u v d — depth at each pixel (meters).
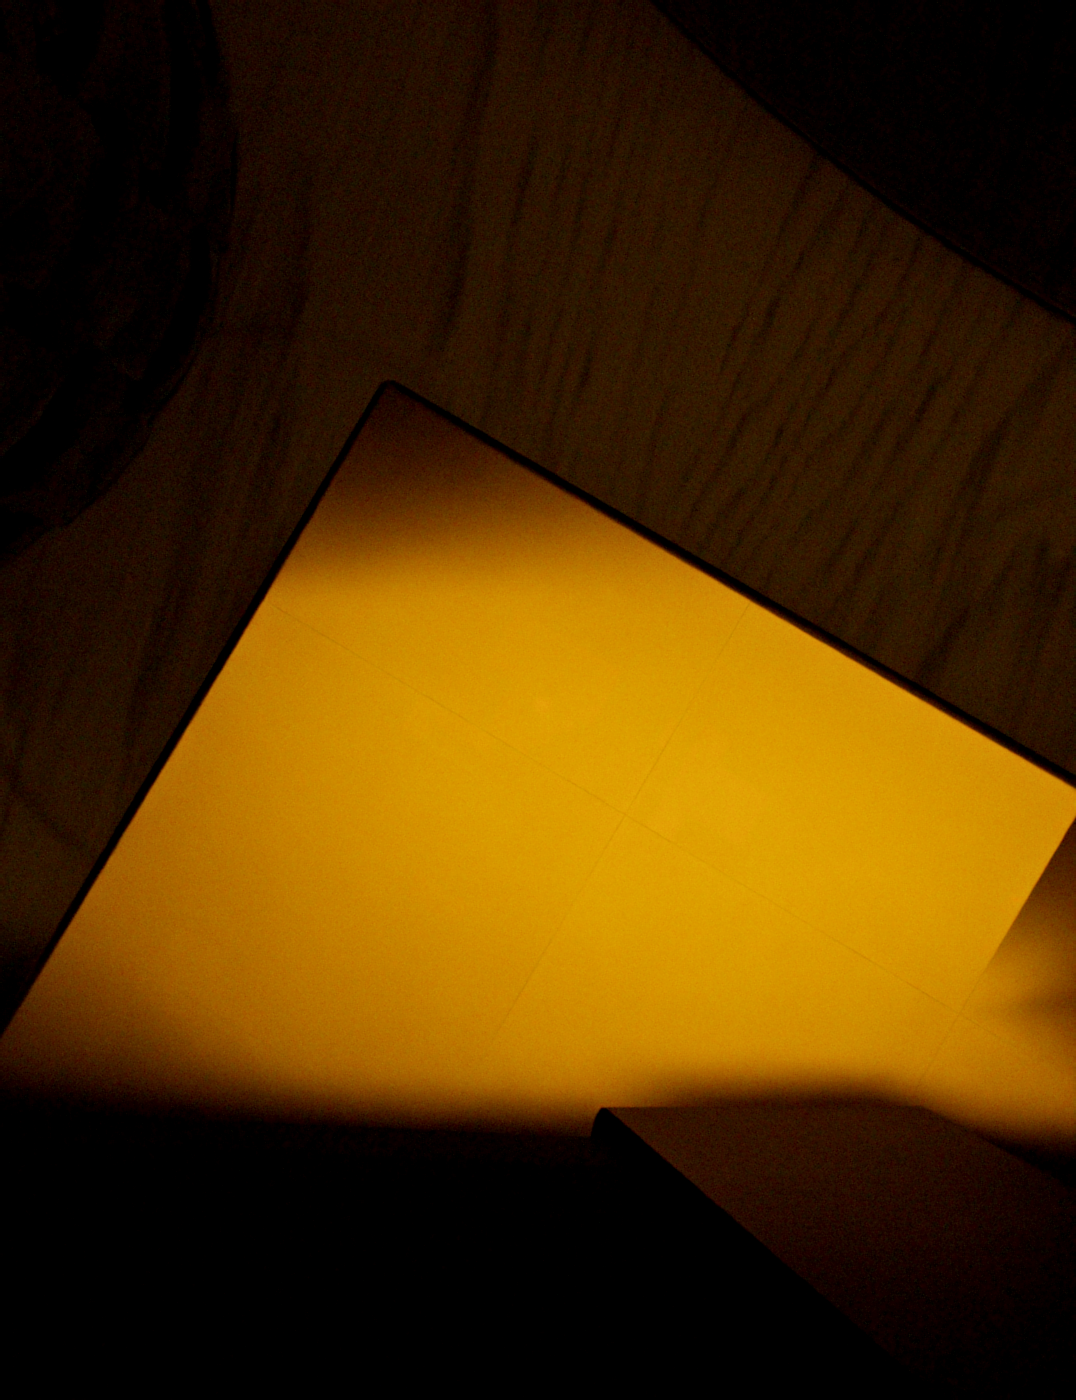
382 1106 0.138
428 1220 0.100
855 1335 0.094
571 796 0.138
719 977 0.137
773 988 0.137
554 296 0.199
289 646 0.140
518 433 0.199
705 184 0.199
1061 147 0.159
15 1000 0.140
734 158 0.199
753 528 0.197
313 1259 0.097
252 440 0.200
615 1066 0.137
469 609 0.139
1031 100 0.155
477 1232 0.100
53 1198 0.101
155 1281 0.095
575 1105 0.137
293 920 0.139
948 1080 0.136
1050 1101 0.135
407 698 0.139
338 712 0.140
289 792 0.140
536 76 0.200
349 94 0.201
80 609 0.201
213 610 0.200
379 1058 0.138
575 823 0.138
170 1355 0.090
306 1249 0.098
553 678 0.139
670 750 0.138
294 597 0.140
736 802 0.138
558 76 0.200
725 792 0.138
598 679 0.139
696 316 0.198
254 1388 0.088
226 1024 0.139
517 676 0.139
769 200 0.198
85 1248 0.097
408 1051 0.138
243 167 0.202
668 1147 0.103
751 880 0.137
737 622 0.138
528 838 0.138
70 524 0.201
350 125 0.201
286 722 0.140
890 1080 0.136
